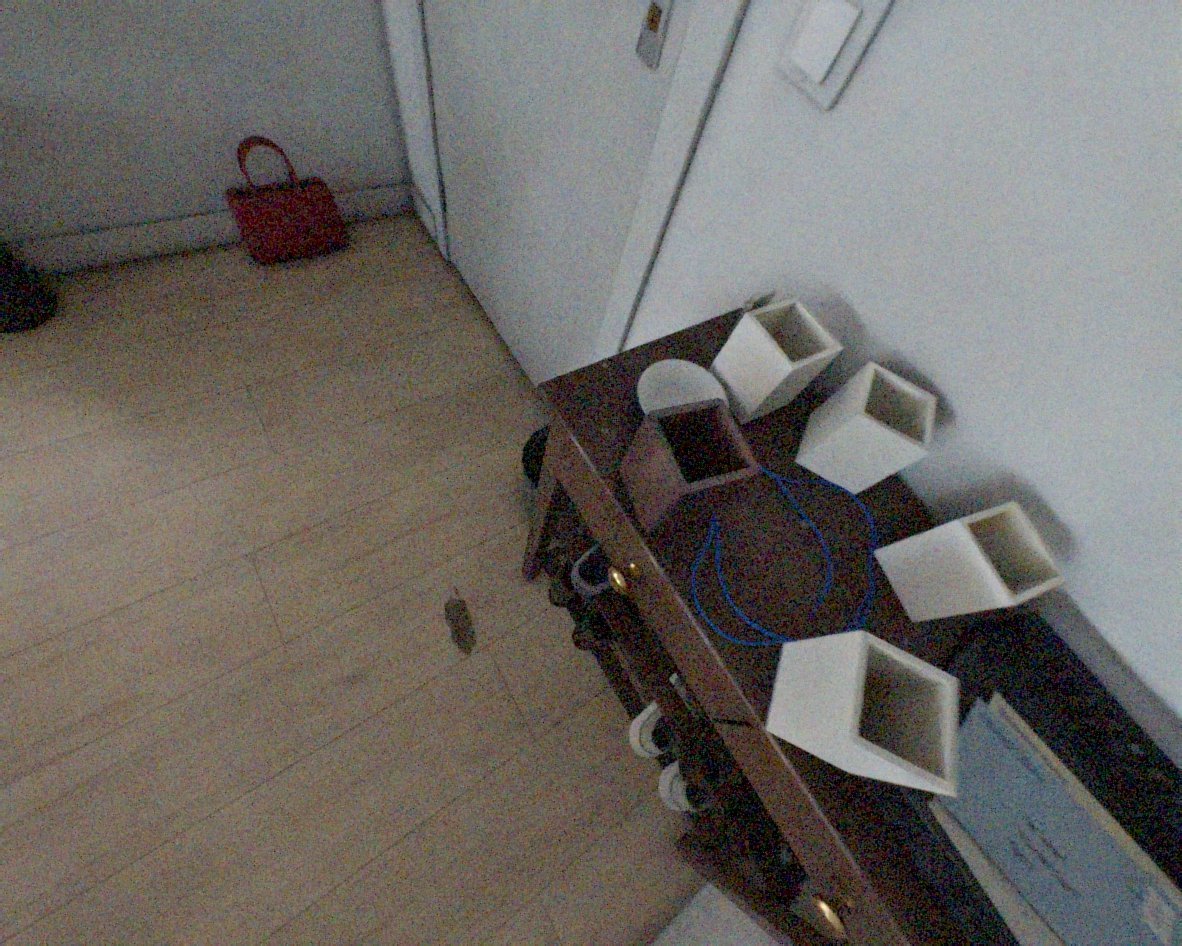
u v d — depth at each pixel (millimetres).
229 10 1064
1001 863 365
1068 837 385
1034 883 364
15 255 1200
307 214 1378
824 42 412
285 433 1220
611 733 1070
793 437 528
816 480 503
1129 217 319
